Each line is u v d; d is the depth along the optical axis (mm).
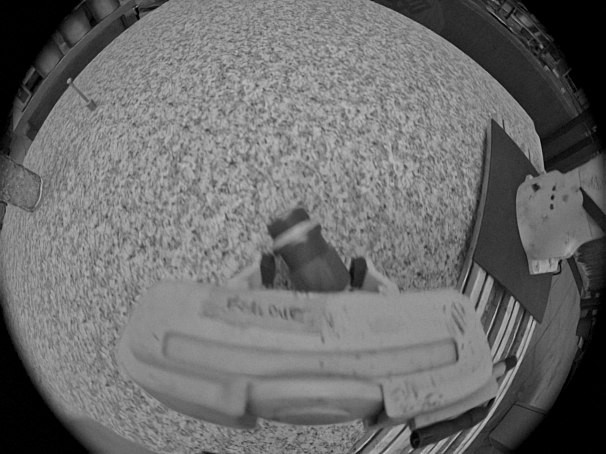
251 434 199
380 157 289
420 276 259
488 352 73
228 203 261
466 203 288
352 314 106
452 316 99
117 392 186
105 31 335
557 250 166
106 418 163
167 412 193
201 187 262
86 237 233
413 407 59
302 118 292
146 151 267
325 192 272
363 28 365
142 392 195
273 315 105
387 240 266
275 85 303
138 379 56
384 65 336
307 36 339
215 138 277
